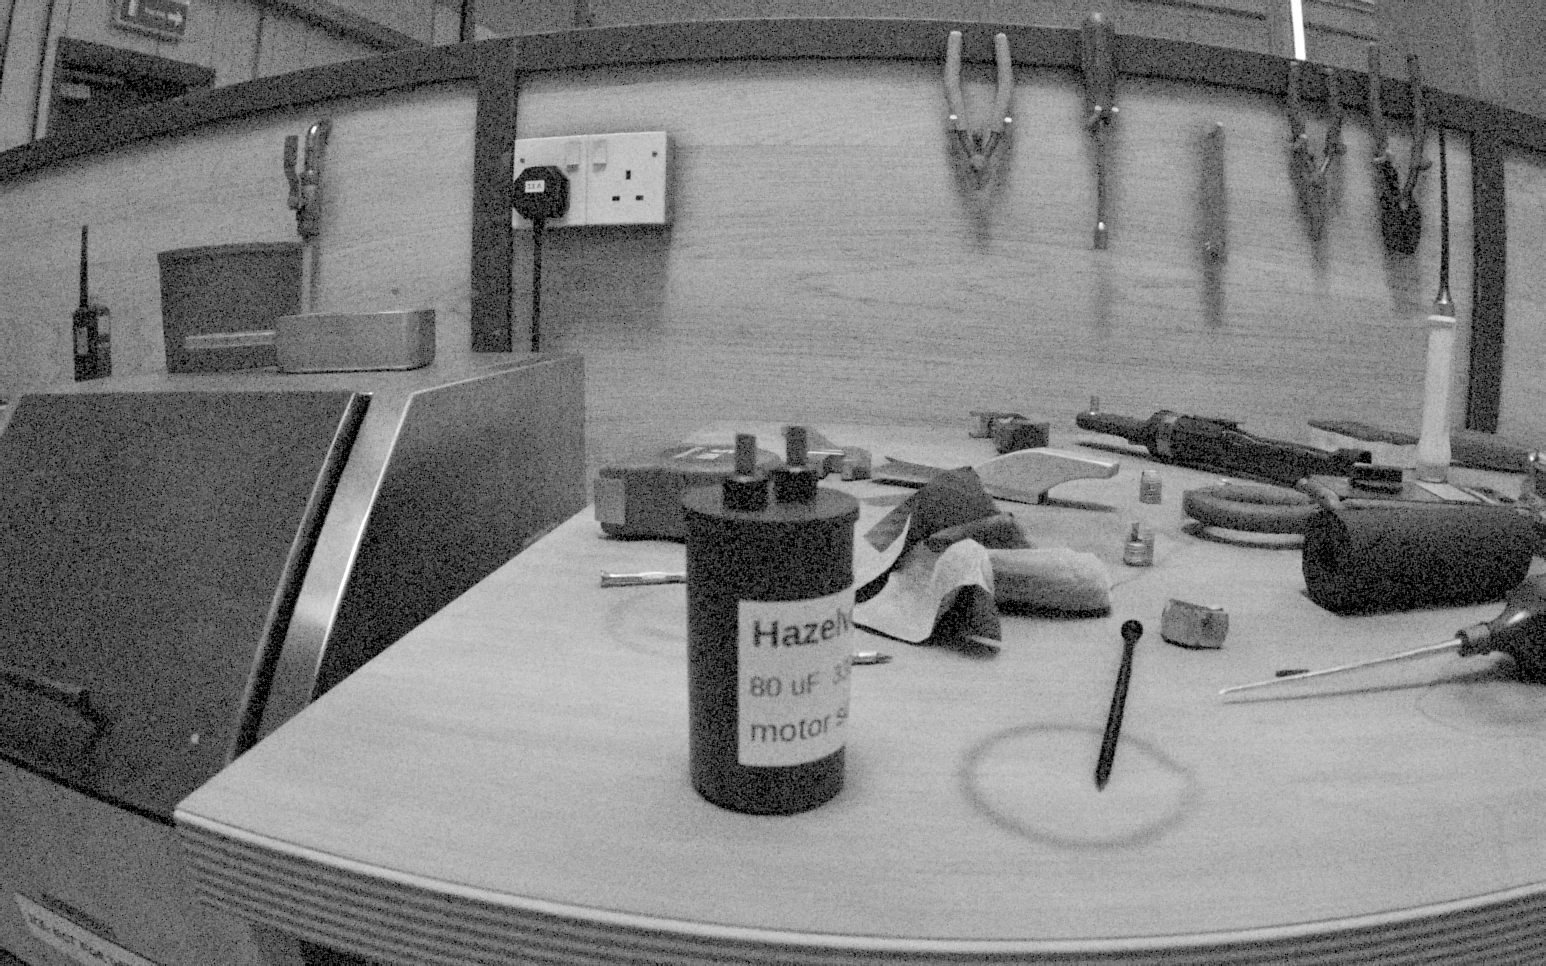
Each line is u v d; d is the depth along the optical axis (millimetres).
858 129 849
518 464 707
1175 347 852
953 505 377
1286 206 812
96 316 825
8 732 407
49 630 447
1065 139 828
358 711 256
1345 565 342
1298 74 761
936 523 384
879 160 853
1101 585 352
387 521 512
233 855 185
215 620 447
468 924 179
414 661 297
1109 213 837
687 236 886
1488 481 649
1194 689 284
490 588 376
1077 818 212
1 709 416
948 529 379
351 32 4565
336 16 4307
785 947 170
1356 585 339
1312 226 794
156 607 453
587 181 845
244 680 426
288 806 199
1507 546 343
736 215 877
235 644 438
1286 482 611
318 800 204
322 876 182
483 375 641
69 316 991
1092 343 861
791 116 854
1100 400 870
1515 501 426
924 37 815
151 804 386
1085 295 854
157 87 3345
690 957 173
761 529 201
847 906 180
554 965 178
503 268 901
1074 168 833
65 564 474
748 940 171
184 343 672
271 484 496
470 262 914
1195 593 382
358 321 666
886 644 329
